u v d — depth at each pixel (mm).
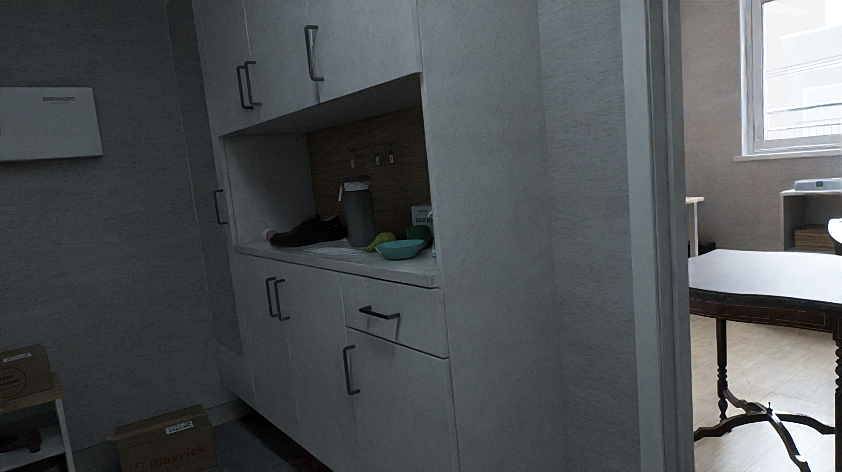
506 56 1283
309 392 1838
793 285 1513
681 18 4187
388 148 1900
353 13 1282
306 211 2387
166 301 2537
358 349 1520
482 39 1236
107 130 2362
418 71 1139
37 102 2139
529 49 1327
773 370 2712
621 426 1335
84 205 2326
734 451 2045
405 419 1382
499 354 1319
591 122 1269
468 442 1273
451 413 1240
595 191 1289
